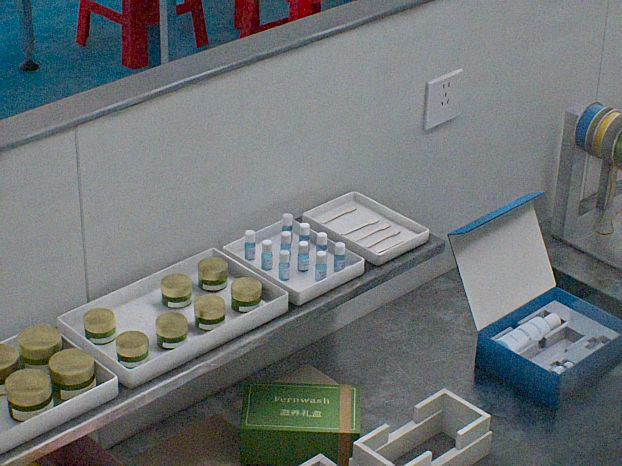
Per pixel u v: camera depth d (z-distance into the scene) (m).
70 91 4.871
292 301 1.903
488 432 2.002
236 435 2.048
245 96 1.935
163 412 2.078
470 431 1.965
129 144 1.819
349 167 2.157
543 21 2.370
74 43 5.242
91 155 1.781
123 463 1.988
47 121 1.723
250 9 4.793
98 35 5.312
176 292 1.865
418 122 2.235
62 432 1.655
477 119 2.346
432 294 2.388
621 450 2.032
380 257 1.986
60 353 1.713
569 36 2.445
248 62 1.904
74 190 1.784
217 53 1.913
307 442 1.966
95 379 1.724
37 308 1.819
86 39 5.277
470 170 2.391
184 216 1.945
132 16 4.965
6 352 1.712
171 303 1.875
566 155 2.468
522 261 2.255
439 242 2.054
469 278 2.179
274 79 1.963
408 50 2.145
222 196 1.983
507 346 2.175
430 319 2.322
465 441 1.967
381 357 2.227
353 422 1.974
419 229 2.060
